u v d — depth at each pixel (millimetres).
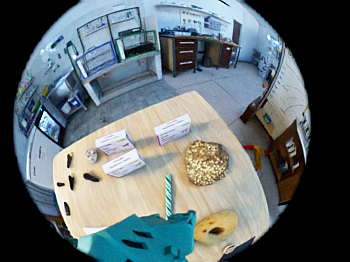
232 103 1445
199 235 91
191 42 1338
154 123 287
